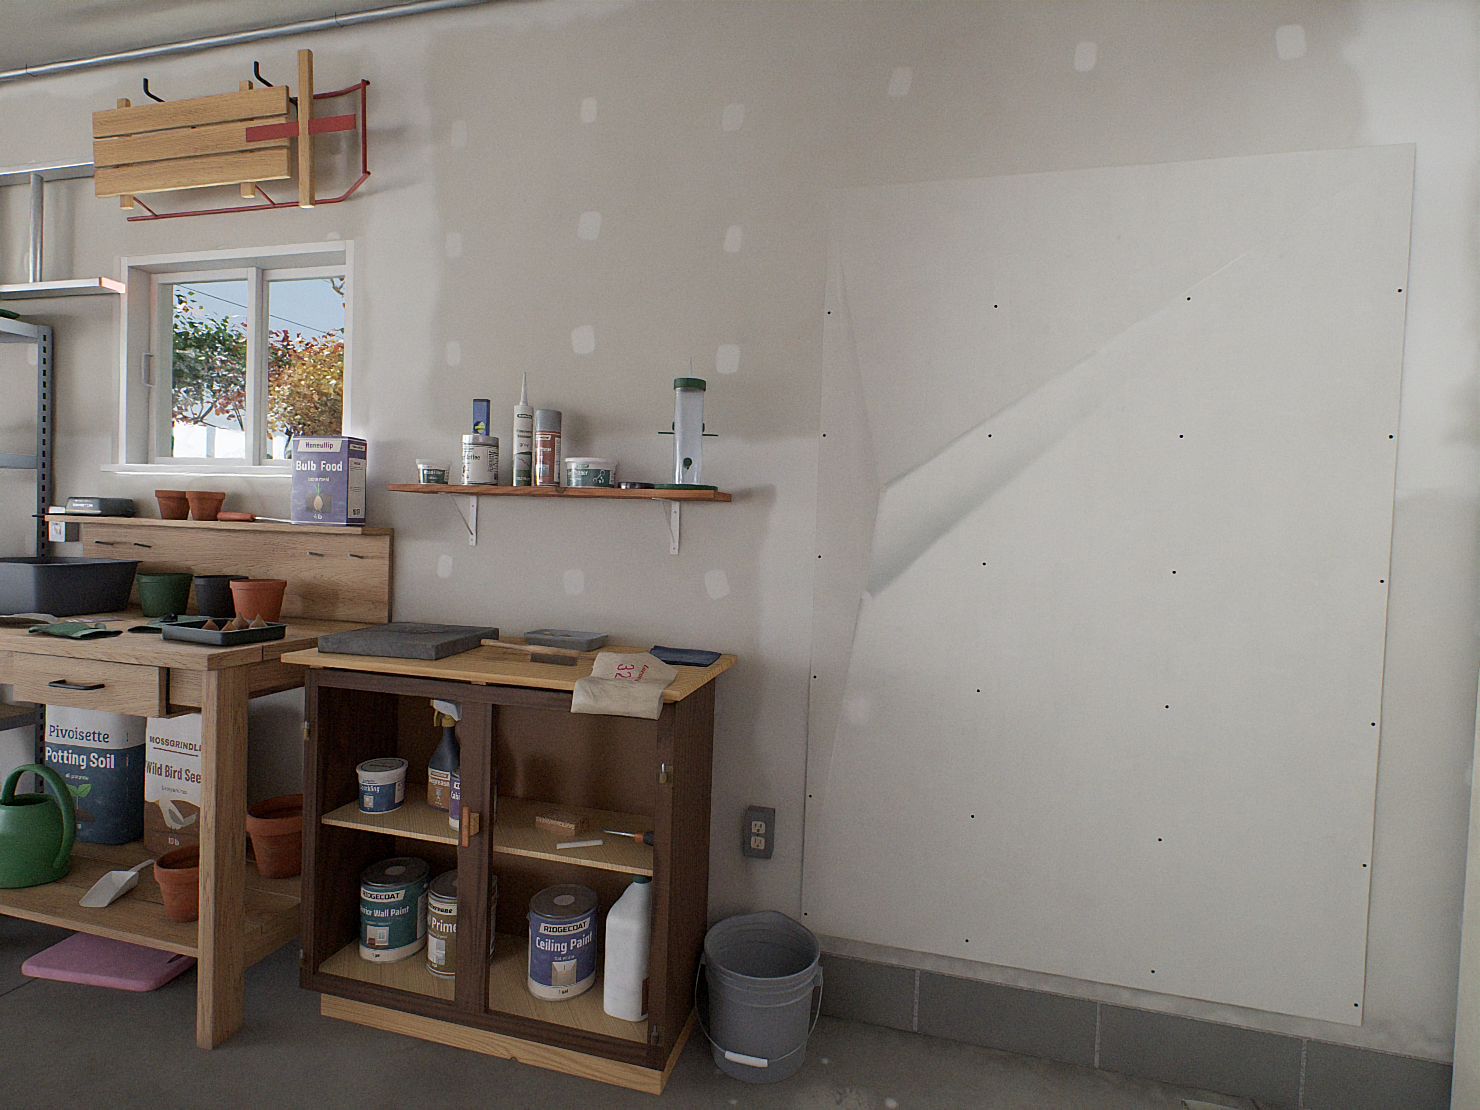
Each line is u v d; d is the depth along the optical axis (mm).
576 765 1872
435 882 1801
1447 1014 1518
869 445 1781
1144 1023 1657
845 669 1806
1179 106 1607
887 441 1770
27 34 2230
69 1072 1565
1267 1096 1599
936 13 1729
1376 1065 1548
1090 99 1651
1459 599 1499
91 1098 1498
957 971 1760
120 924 1738
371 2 2038
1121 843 1659
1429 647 1513
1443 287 1495
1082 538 1666
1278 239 1560
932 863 1763
